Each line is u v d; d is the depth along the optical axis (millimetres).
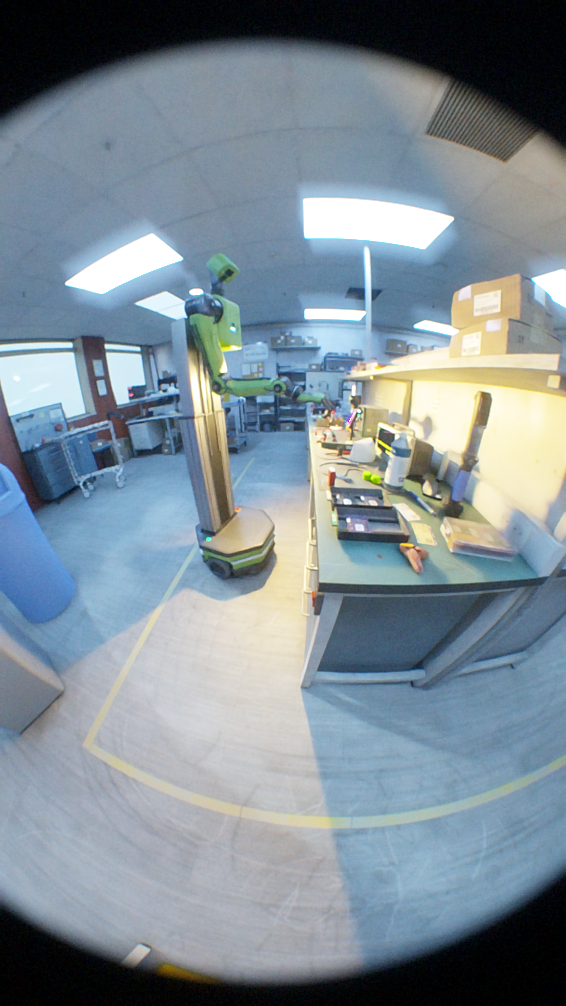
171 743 577
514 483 407
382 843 217
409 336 3635
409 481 719
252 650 955
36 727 474
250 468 3032
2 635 488
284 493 2333
